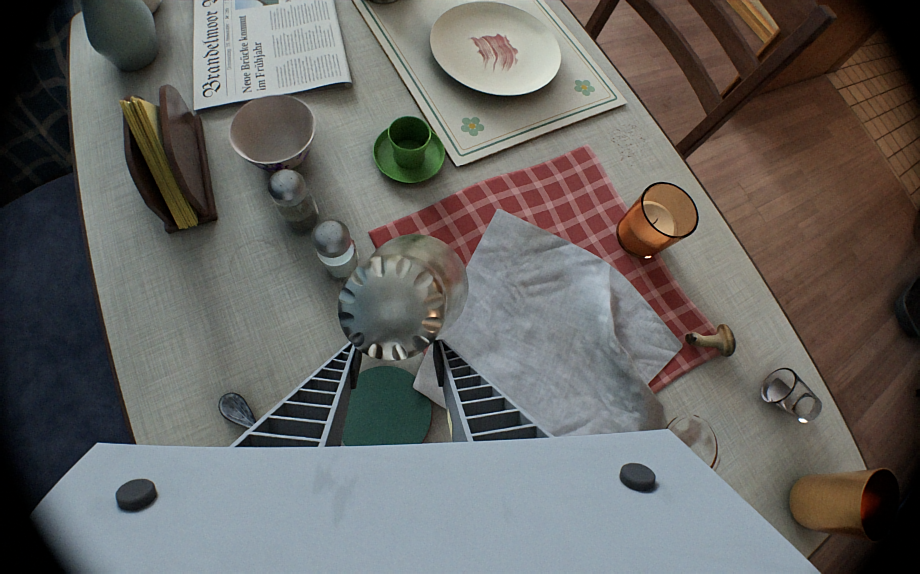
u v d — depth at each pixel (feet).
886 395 4.425
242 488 0.214
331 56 1.836
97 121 1.635
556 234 1.726
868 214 5.319
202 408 1.345
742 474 1.499
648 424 1.481
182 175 1.338
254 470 0.230
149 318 1.413
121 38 1.531
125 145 1.270
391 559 0.178
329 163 1.701
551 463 0.251
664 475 0.241
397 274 0.530
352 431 1.350
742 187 5.092
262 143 1.657
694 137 2.674
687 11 6.157
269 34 1.861
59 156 3.086
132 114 1.230
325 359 1.451
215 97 1.712
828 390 1.662
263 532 0.187
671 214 1.667
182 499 0.201
